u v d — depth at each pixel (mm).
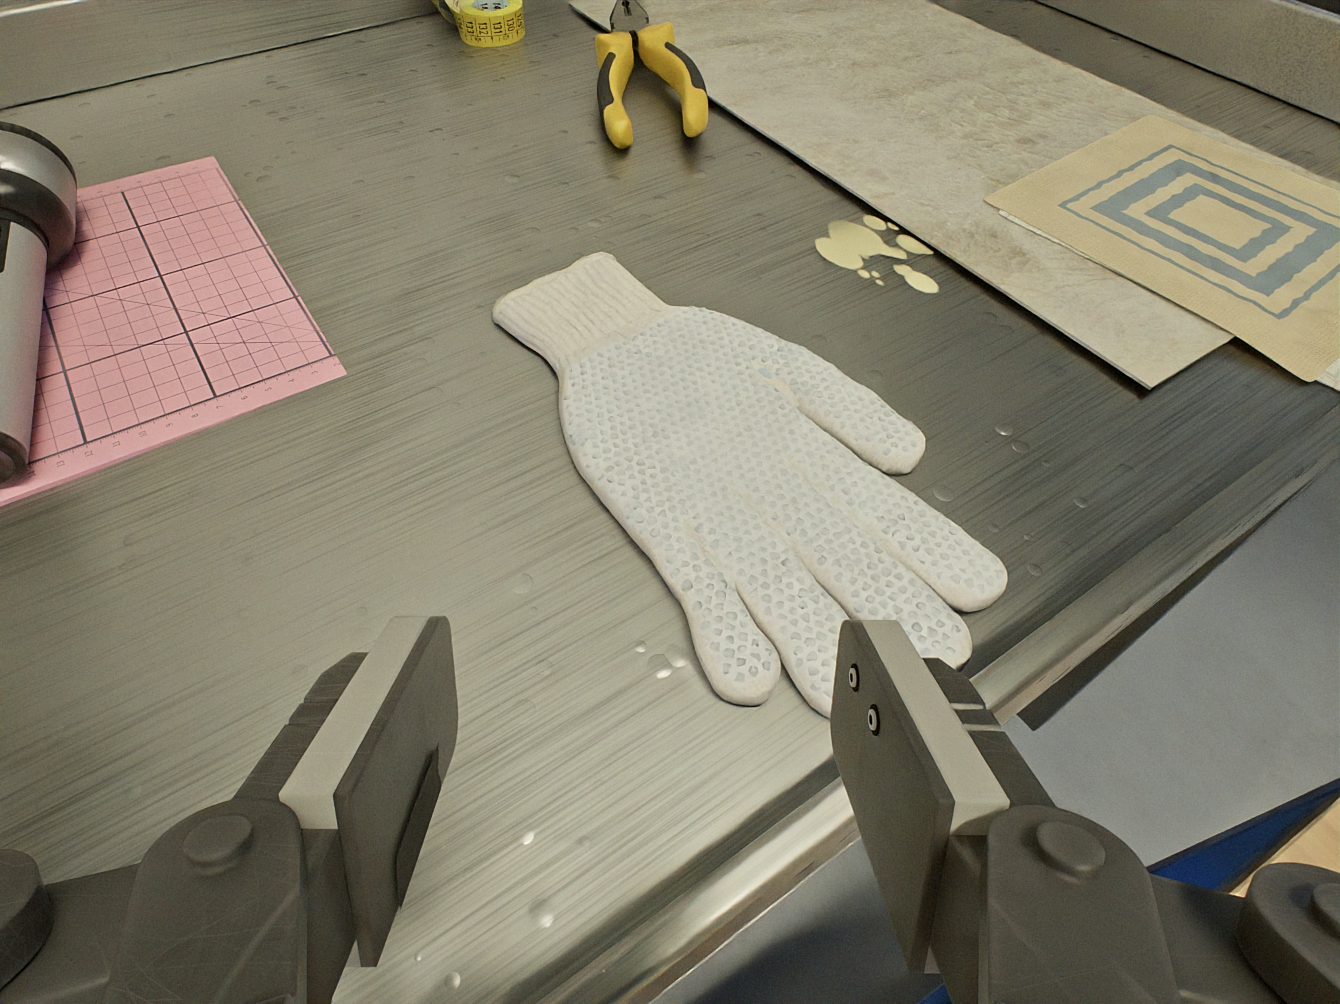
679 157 453
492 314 354
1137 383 338
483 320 358
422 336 351
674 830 220
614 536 283
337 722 81
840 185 430
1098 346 345
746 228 408
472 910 206
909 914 78
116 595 265
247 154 449
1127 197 423
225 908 58
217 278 375
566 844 217
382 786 80
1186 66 540
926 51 546
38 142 365
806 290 376
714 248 397
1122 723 1077
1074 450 313
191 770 228
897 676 90
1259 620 1190
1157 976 53
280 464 302
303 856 66
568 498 294
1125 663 1136
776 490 283
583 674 249
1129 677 1122
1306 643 1167
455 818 221
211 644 254
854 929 906
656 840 218
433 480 298
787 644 246
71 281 370
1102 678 1120
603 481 285
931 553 267
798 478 287
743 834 219
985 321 363
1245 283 375
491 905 207
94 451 303
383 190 427
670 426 302
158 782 226
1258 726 1080
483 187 430
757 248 397
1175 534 225
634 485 282
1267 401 332
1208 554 253
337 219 408
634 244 398
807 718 241
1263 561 1261
